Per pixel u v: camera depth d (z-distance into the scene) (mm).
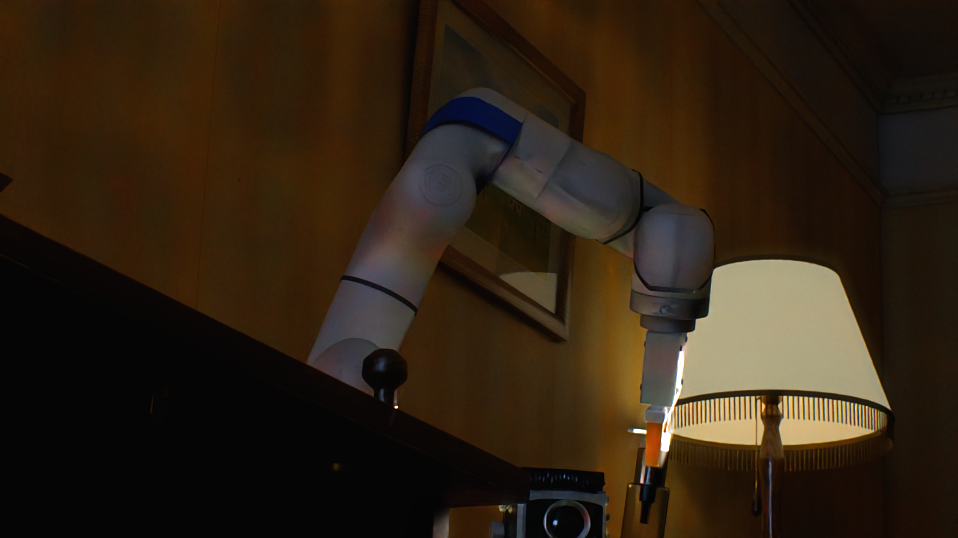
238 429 1345
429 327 3191
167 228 2581
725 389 3698
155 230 2557
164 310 1130
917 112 5683
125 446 1407
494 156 2085
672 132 4231
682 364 2170
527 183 2092
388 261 2144
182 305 1146
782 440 4075
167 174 2591
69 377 1233
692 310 2113
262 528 1557
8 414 1332
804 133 5069
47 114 2379
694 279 2106
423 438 1387
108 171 2478
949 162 5605
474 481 1457
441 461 1407
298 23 2918
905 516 5393
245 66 2781
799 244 4943
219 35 2729
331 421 1301
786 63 4992
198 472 1479
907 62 5590
